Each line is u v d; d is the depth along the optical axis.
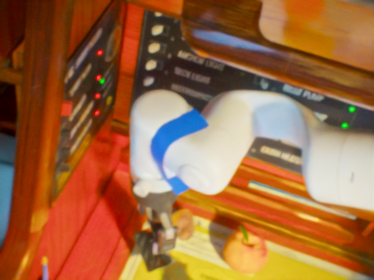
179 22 0.906
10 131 1.255
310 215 1.171
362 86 0.499
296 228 1.183
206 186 0.731
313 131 0.673
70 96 0.796
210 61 0.929
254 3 0.519
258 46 0.510
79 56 0.779
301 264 1.131
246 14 0.517
